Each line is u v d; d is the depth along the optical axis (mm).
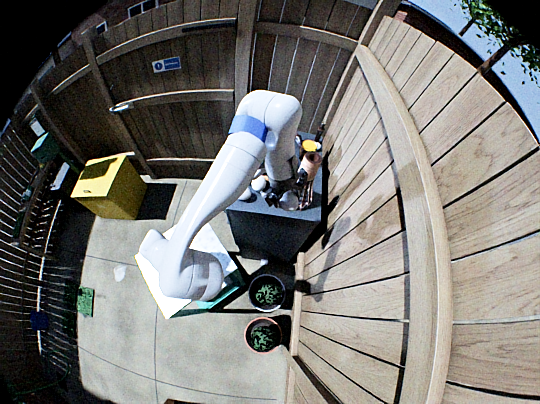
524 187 123
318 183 929
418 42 237
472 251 227
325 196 1089
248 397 1478
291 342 1301
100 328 1274
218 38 511
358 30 478
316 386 726
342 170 852
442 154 285
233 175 261
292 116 250
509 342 133
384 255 485
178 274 262
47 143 410
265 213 839
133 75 552
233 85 844
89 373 1079
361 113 657
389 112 393
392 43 351
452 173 265
